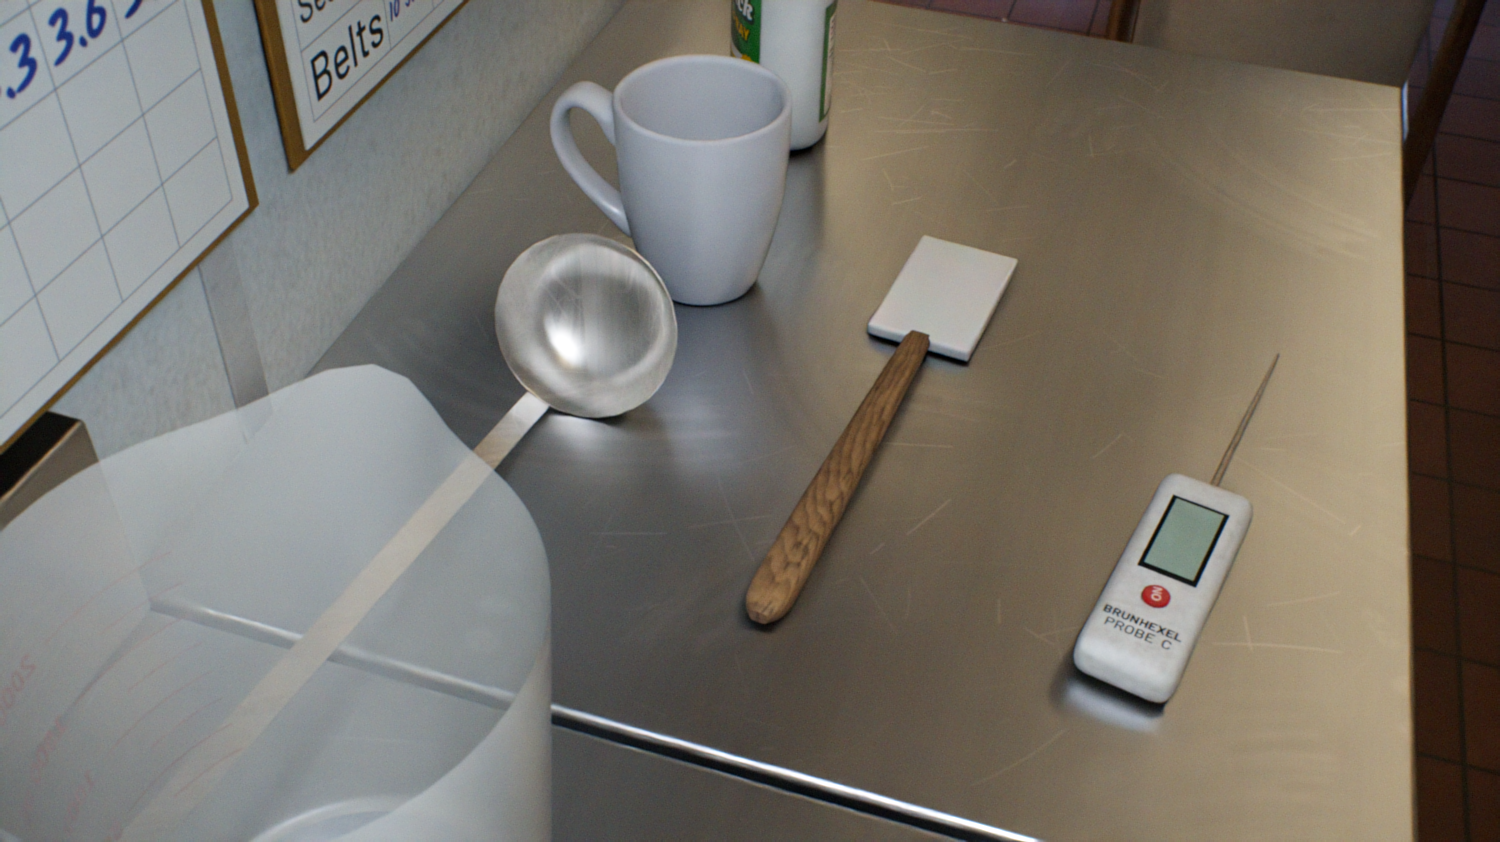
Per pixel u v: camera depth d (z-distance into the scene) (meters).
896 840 0.519
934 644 0.585
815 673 0.573
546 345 0.697
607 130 0.711
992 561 0.619
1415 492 1.970
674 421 0.679
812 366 0.711
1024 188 0.832
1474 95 2.775
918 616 0.596
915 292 0.744
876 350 0.721
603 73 0.918
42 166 0.472
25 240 0.472
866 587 0.606
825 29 0.808
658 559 0.615
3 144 0.454
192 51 0.532
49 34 0.462
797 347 0.722
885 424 0.668
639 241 0.724
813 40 0.807
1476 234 2.429
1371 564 0.623
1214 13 2.250
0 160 0.454
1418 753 1.656
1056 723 0.558
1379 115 0.903
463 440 0.666
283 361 0.683
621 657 0.576
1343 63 2.239
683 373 0.705
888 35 0.964
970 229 0.801
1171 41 2.299
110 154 0.502
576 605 0.595
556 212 0.803
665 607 0.596
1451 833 1.580
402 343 0.716
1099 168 0.850
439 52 0.762
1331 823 0.528
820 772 0.539
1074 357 0.721
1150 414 0.691
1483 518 1.937
